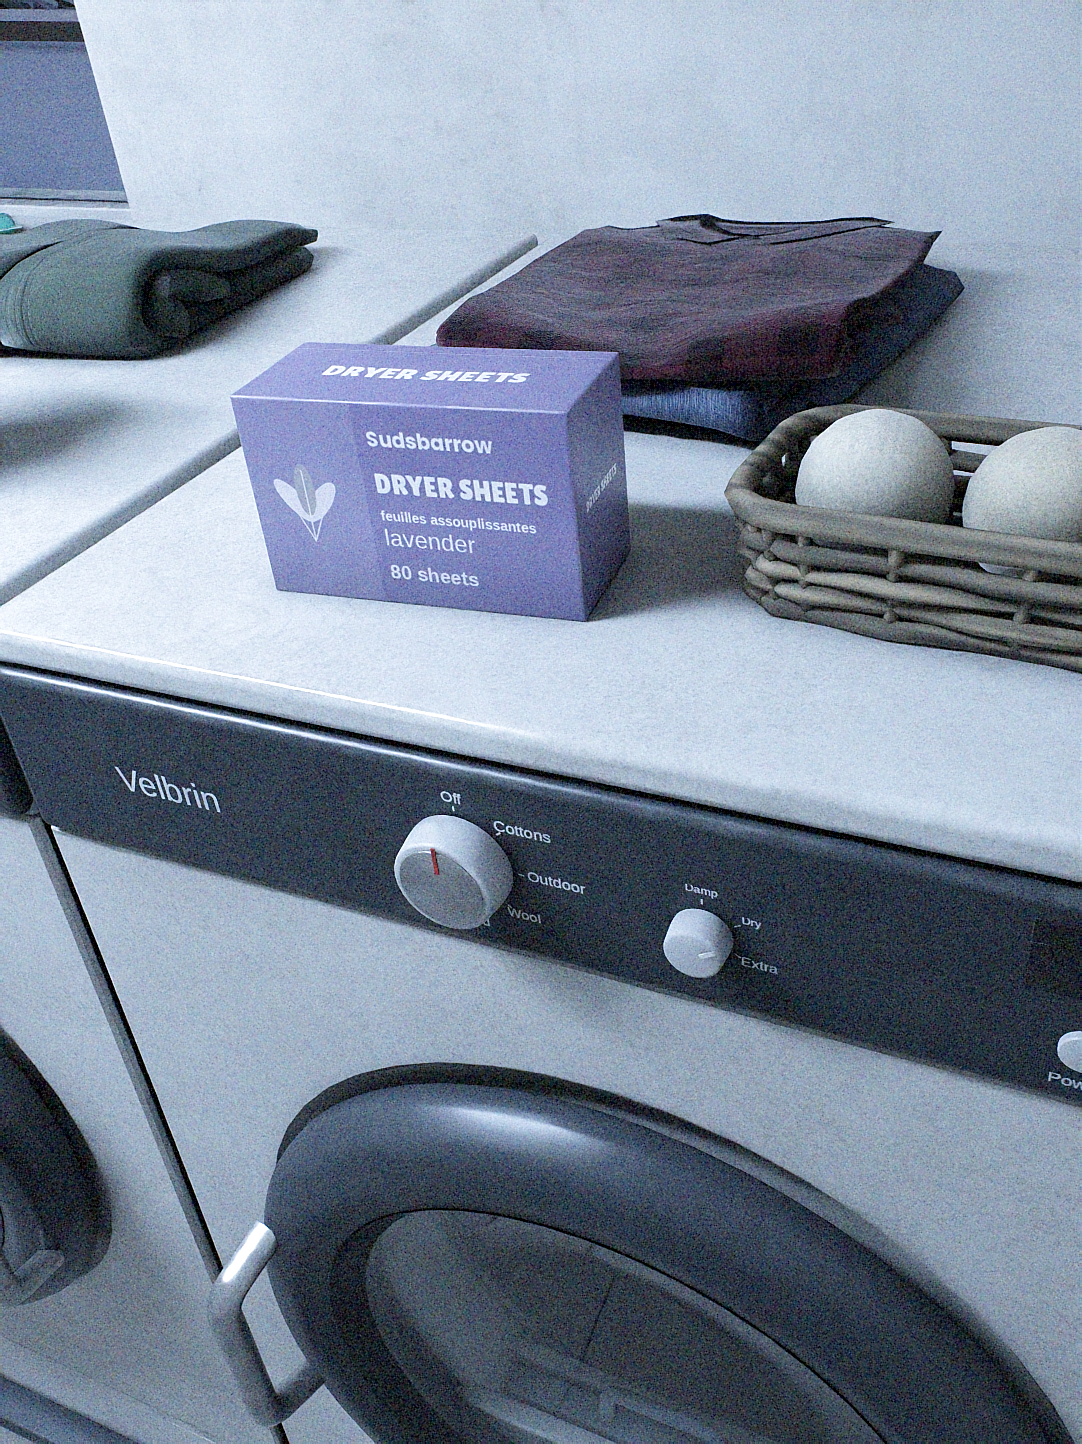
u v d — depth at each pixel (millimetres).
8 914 837
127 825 714
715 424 760
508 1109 682
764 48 1134
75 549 760
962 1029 535
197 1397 1182
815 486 592
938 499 585
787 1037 590
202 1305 1060
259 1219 929
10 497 813
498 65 1239
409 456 605
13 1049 966
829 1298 624
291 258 1155
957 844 489
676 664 586
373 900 658
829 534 562
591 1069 666
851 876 515
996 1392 638
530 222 1311
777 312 752
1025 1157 568
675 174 1224
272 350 1002
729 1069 620
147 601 683
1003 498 554
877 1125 597
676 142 1208
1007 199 1118
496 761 571
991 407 786
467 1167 684
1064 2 1027
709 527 693
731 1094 630
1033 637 545
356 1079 781
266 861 678
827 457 589
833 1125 610
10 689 689
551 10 1192
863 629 586
